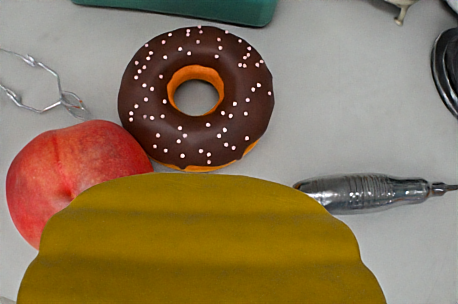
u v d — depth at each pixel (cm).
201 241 11.1
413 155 30.6
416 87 32.0
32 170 20.7
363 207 26.9
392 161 30.4
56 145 21.6
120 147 22.7
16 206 20.8
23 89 29.8
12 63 30.2
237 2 28.4
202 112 30.2
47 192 20.4
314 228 12.0
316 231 11.9
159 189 13.3
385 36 32.9
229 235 11.4
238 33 31.9
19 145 28.8
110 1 30.1
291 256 11.0
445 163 30.7
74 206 12.2
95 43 31.0
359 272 10.4
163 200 12.9
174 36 27.3
